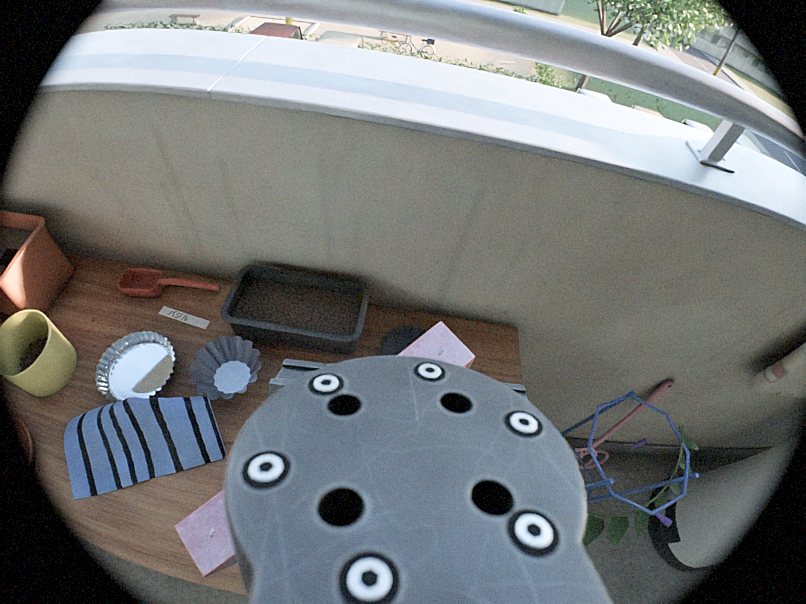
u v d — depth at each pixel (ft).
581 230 1.583
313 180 1.513
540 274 1.847
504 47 1.190
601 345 2.351
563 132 1.332
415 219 1.632
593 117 1.467
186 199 1.664
